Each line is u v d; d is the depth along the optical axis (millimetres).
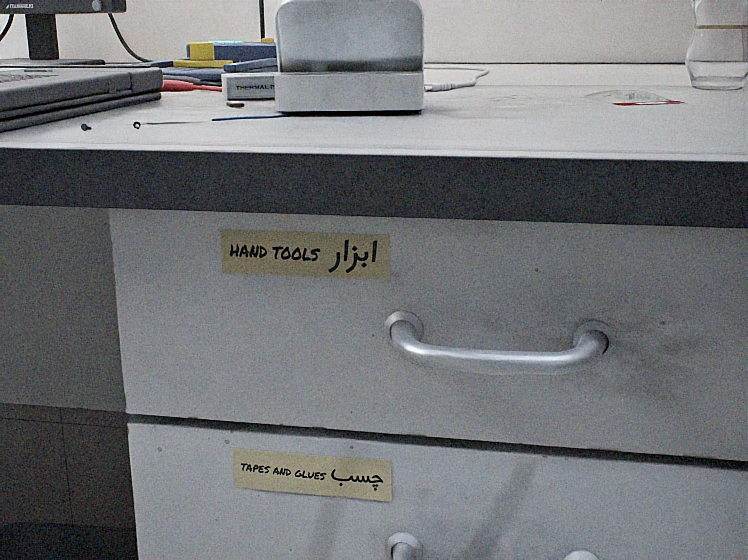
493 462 517
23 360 1235
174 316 532
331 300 511
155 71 715
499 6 1082
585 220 444
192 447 552
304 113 626
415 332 495
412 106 603
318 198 467
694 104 651
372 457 531
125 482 1374
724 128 528
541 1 1071
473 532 531
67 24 1189
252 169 470
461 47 1102
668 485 501
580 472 509
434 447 522
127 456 1362
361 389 521
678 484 499
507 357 454
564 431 504
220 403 541
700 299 472
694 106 639
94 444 1368
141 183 483
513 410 507
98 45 1188
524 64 1083
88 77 631
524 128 539
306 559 557
